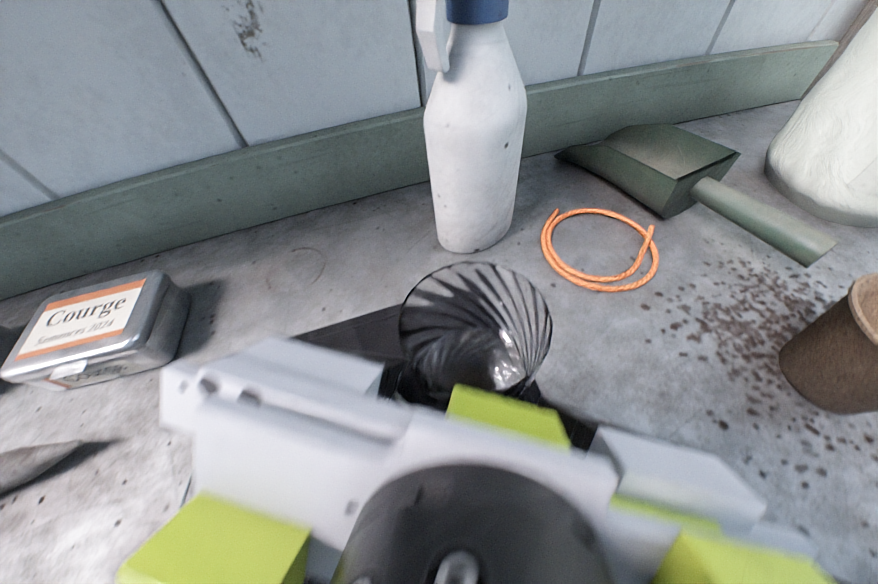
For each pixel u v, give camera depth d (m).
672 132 0.319
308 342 0.249
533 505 0.052
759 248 0.275
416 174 0.358
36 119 0.234
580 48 0.331
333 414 0.074
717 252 0.276
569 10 0.298
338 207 0.354
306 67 0.272
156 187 0.279
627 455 0.087
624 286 0.254
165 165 0.296
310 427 0.068
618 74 0.336
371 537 0.050
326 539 0.069
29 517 0.186
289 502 0.068
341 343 0.247
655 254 0.272
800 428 0.186
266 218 0.342
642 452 0.091
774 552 0.058
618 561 0.062
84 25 0.204
